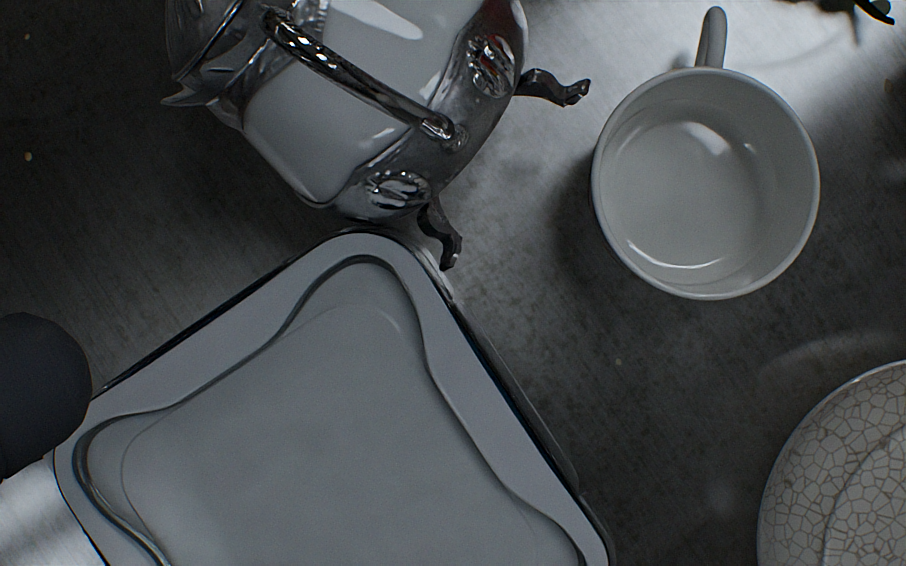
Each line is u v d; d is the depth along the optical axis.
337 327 0.339
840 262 0.390
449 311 0.329
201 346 0.333
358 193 0.310
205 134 0.403
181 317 0.404
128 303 0.405
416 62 0.290
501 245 0.397
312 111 0.294
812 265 0.391
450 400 0.329
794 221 0.351
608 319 0.395
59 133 0.406
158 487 0.343
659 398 0.394
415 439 0.338
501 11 0.306
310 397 0.340
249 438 0.341
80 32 0.406
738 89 0.348
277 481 0.340
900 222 0.389
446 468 0.337
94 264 0.406
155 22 0.404
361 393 0.339
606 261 0.395
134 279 0.405
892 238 0.389
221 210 0.403
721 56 0.345
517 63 0.310
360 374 0.339
